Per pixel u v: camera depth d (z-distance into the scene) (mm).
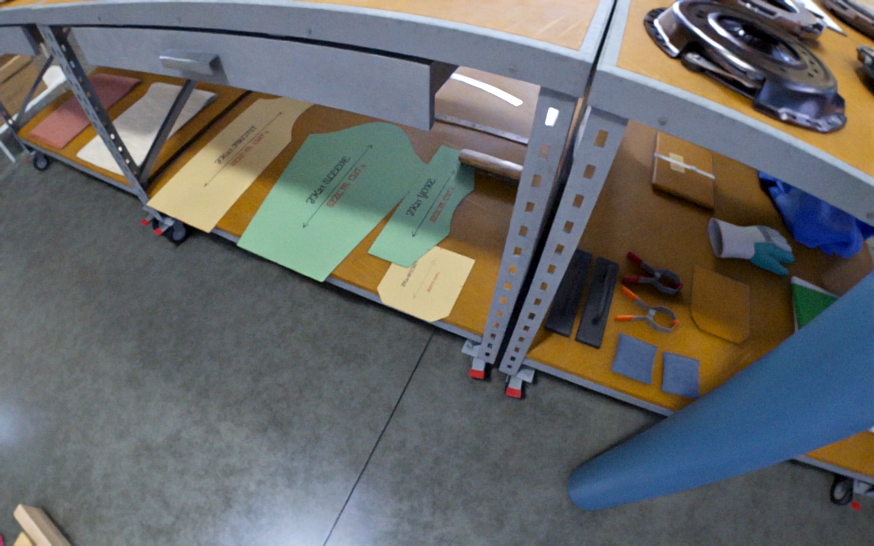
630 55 394
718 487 946
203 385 1097
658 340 932
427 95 499
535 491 967
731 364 892
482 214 1138
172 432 1013
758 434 368
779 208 1179
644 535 891
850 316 262
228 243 1385
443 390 1118
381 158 1258
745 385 399
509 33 406
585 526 913
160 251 1362
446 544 894
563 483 977
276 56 537
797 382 315
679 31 402
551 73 407
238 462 984
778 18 475
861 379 245
